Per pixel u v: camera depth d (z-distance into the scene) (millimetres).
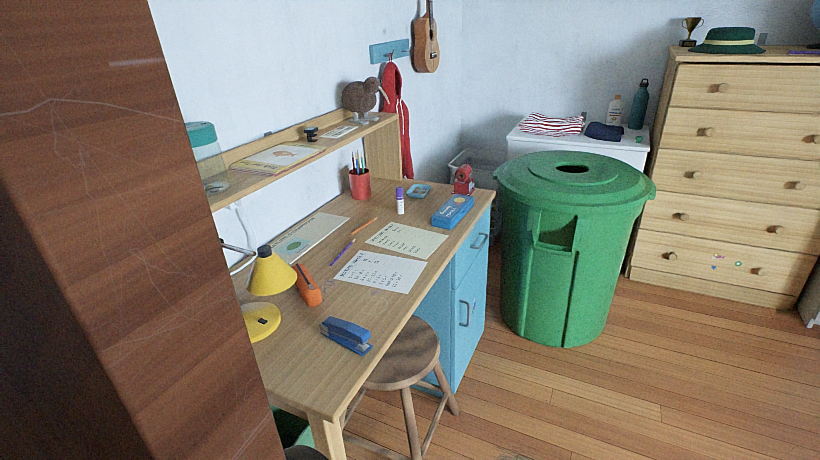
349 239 1258
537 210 1491
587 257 1525
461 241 1240
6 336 113
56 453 161
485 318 1985
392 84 1663
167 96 91
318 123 1361
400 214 1396
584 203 1430
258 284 781
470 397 1590
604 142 2004
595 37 2179
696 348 1765
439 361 1501
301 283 984
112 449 119
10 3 66
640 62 2143
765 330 1843
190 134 840
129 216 88
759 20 1880
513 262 1727
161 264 97
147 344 97
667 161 1884
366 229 1311
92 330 86
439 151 2451
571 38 2228
